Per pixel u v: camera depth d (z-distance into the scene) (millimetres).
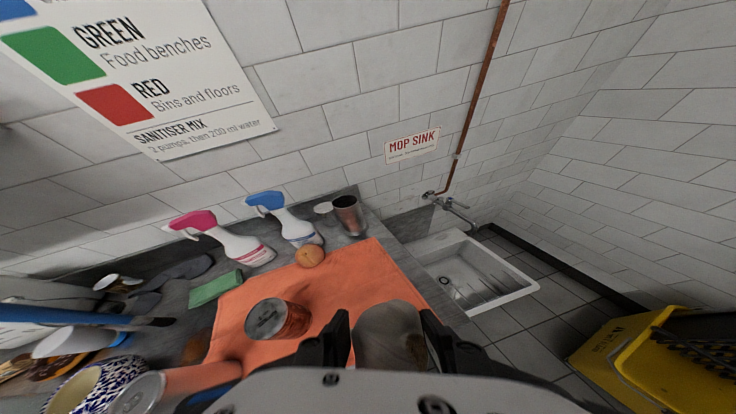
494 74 462
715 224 552
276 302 305
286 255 524
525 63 464
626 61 547
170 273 541
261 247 469
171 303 470
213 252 601
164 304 472
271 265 505
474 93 464
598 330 835
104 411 286
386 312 114
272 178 498
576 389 716
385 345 100
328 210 519
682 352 573
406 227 963
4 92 259
